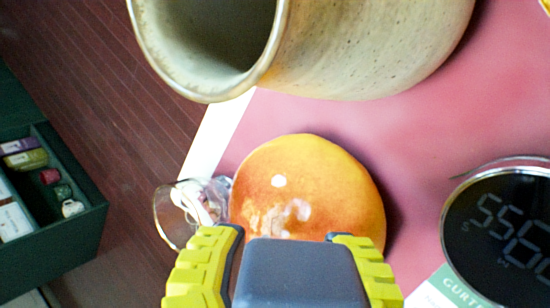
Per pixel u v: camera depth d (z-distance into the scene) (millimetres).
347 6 102
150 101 1607
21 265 1933
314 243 81
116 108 1792
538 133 162
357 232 191
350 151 222
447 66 177
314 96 142
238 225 171
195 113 1450
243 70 133
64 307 3241
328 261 74
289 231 193
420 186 202
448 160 189
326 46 106
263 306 60
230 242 158
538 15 150
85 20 1744
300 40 99
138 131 1730
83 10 1731
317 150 202
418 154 197
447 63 176
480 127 175
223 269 138
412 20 121
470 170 183
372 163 215
